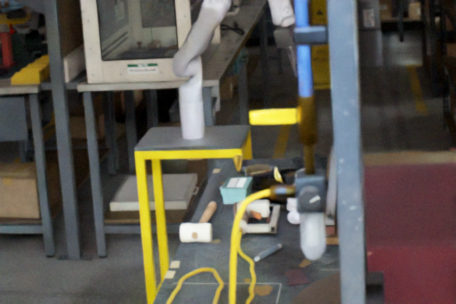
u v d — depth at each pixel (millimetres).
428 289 1863
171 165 5762
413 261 1866
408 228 1978
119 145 7281
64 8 5187
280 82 8902
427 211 2061
